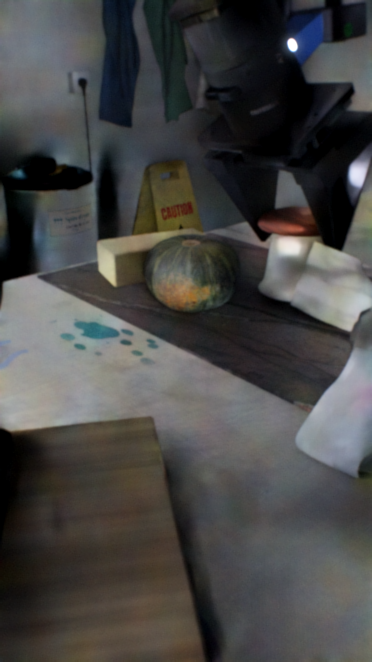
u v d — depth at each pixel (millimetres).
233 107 452
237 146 474
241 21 407
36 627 220
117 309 524
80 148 2910
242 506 302
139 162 3134
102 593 233
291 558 270
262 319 497
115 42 2734
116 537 259
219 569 266
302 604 248
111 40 2728
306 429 334
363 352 340
